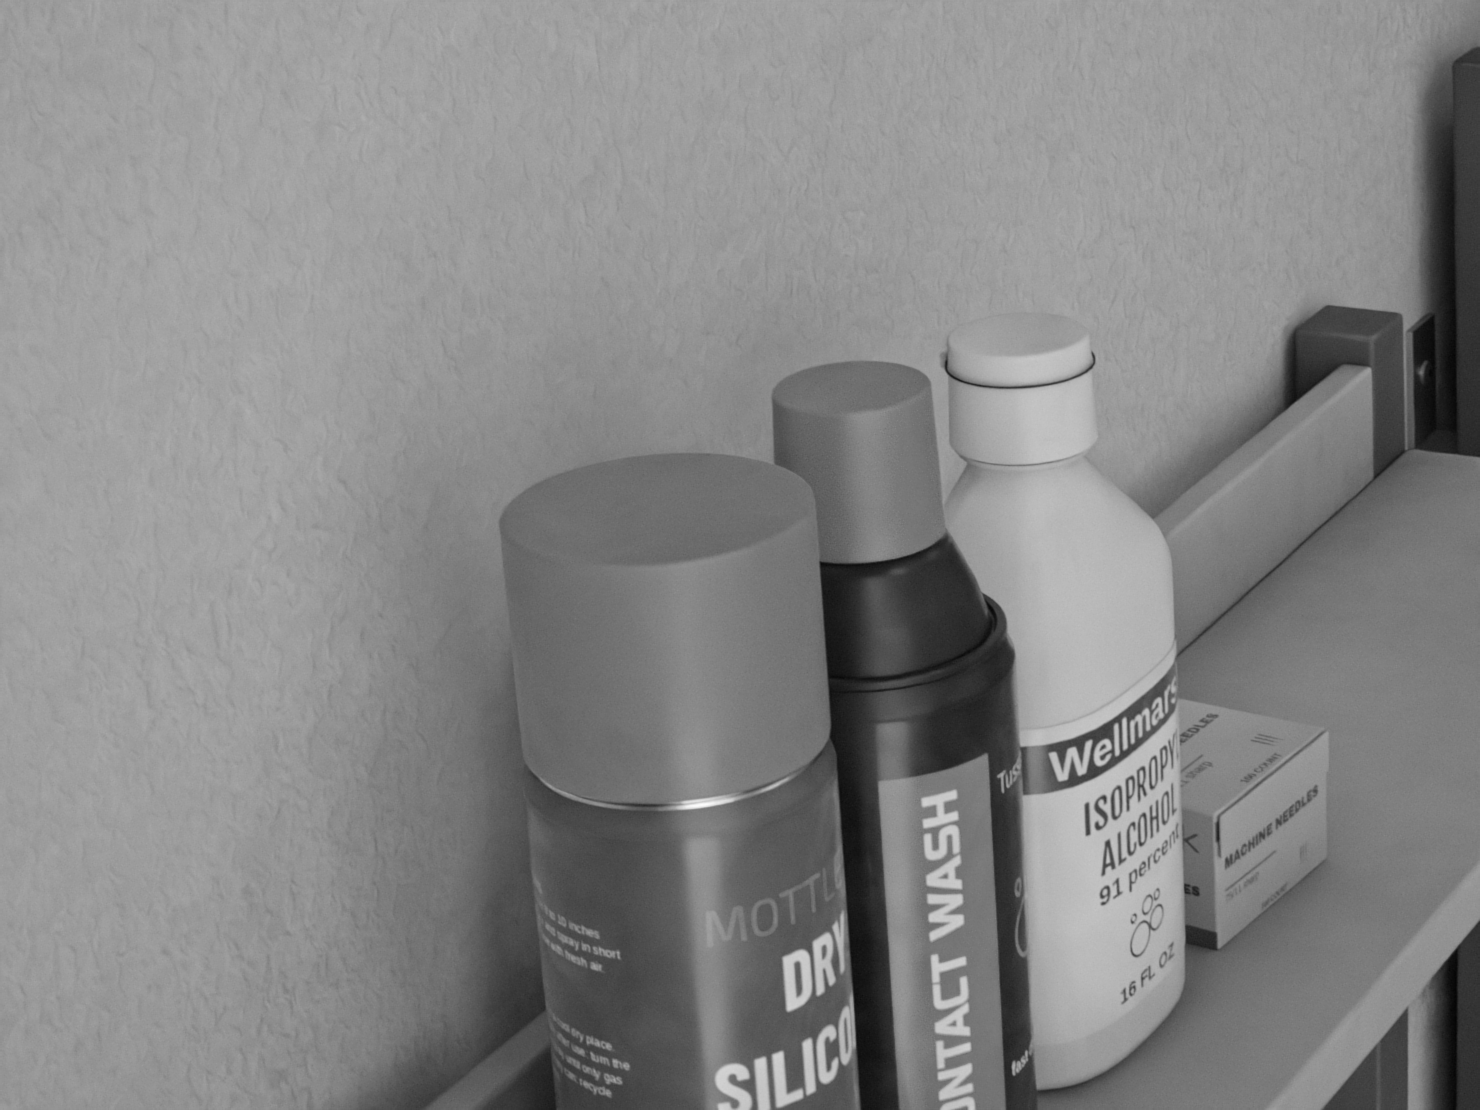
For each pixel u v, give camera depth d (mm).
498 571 937
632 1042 802
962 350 915
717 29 991
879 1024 872
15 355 775
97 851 817
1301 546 1280
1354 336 1321
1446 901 1035
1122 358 1229
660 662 769
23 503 783
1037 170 1160
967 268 1128
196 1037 856
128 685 820
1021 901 885
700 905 788
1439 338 1478
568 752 784
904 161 1087
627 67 957
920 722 847
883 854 857
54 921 808
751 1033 801
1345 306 1389
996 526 919
